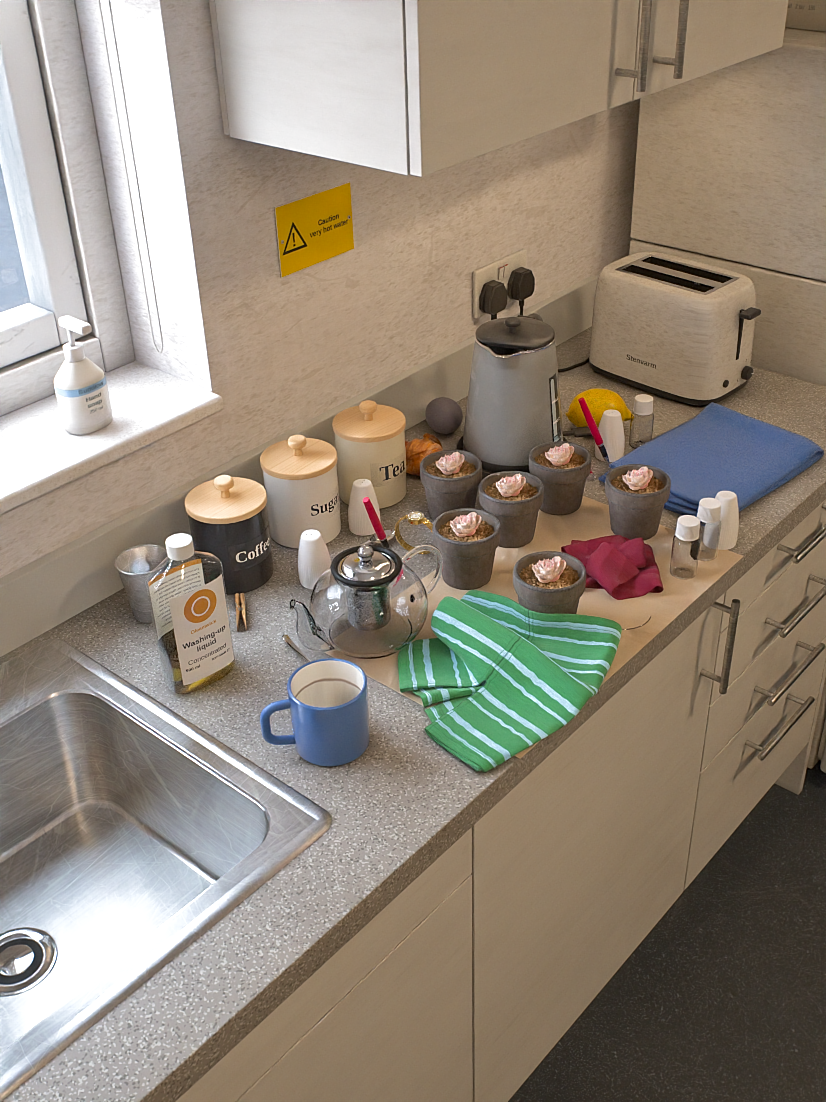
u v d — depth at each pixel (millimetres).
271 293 1663
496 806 1403
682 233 2161
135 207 1573
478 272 1999
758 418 1978
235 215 1565
